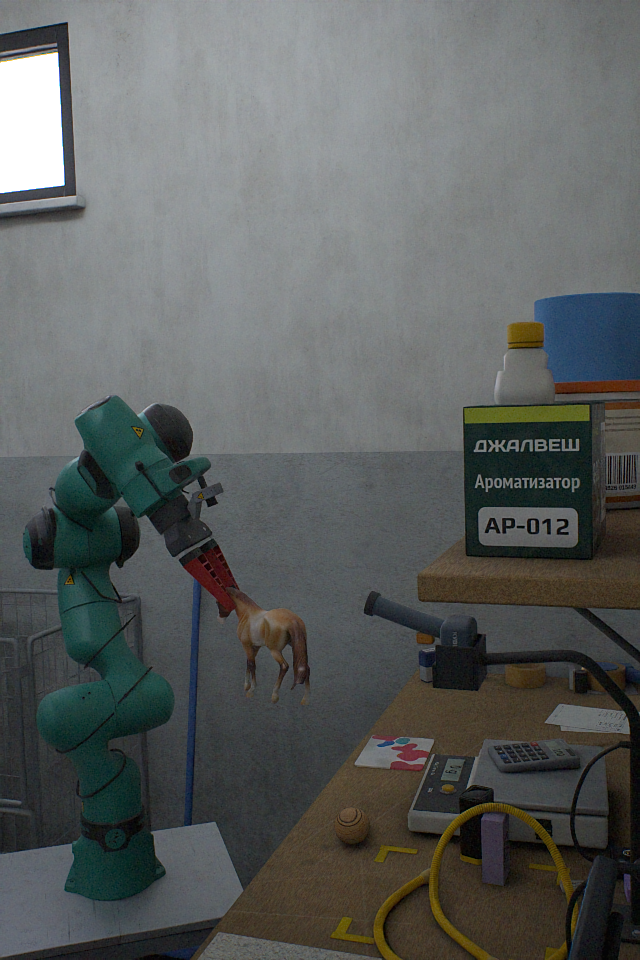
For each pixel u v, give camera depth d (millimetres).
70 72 2822
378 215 2562
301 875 1474
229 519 2776
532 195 2430
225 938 1301
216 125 2688
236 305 2714
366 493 2637
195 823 2896
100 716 1697
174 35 2707
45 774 3057
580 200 2394
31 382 2953
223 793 2857
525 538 675
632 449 940
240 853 2855
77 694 1701
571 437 658
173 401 2803
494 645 2558
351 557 2666
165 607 2868
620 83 2342
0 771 3113
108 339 2855
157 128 2747
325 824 1650
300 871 1487
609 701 2268
